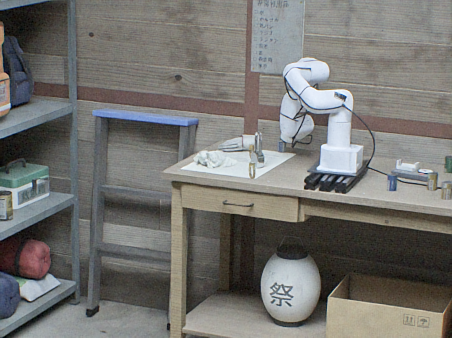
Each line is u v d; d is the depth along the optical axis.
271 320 4.729
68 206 5.336
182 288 4.584
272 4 4.709
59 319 5.173
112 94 5.095
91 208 5.292
